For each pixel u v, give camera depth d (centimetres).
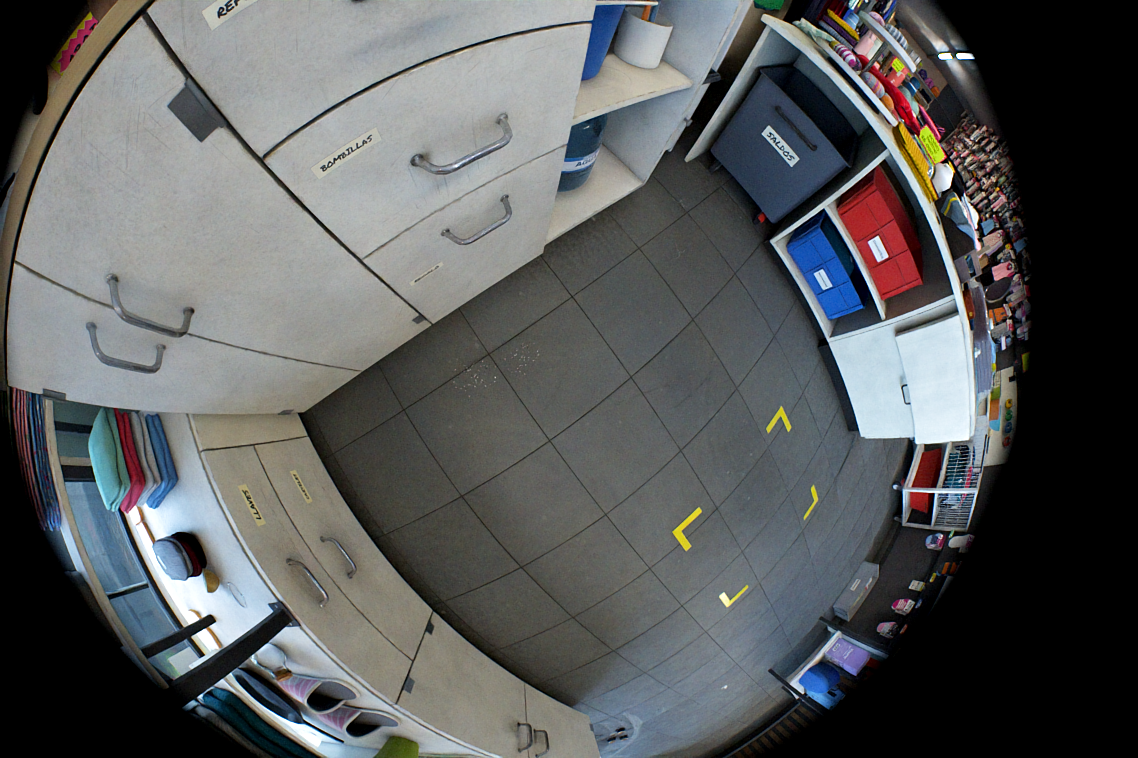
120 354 12.8
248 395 41.3
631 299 87.6
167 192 11.1
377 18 13.2
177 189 11.8
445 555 65.1
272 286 28.2
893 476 52.2
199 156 11.8
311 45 12.0
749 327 84.7
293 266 28.5
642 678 41.8
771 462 69.9
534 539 67.2
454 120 26.8
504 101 28.0
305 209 24.4
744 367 80.7
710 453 73.0
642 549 64.6
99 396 10.4
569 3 19.0
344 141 21.0
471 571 63.6
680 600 56.1
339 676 16.9
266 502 37.9
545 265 90.7
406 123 23.6
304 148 18.8
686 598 56.1
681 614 53.6
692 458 72.9
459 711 20.2
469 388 80.2
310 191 22.7
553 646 52.7
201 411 32.5
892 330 42.6
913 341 31.9
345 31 12.7
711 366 81.2
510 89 26.8
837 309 69.9
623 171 88.9
